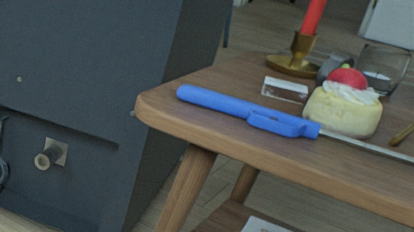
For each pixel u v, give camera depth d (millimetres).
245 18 3945
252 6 4513
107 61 979
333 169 566
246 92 767
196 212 1344
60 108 1050
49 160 1109
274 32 3620
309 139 635
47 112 1065
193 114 655
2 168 1189
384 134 690
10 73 1074
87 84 1010
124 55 962
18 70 1064
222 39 3190
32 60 1044
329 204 1486
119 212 1065
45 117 1070
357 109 644
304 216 1405
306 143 622
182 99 691
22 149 1201
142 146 1001
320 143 629
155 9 913
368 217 1450
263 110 651
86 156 1137
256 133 628
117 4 939
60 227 1148
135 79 967
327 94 663
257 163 593
